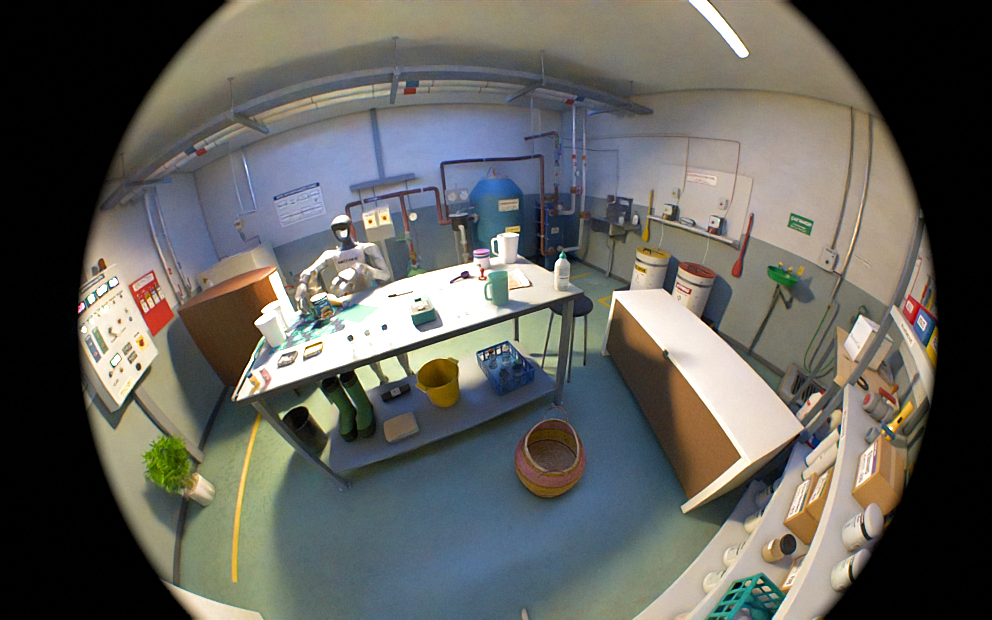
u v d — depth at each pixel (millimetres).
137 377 532
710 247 1998
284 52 561
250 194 1817
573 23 834
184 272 1272
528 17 802
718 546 678
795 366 1386
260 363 793
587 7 657
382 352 844
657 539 863
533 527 1015
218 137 756
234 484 966
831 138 576
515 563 868
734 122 1259
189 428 1022
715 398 880
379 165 2423
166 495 502
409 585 754
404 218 2466
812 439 826
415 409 1465
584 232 3656
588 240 3638
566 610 660
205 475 923
